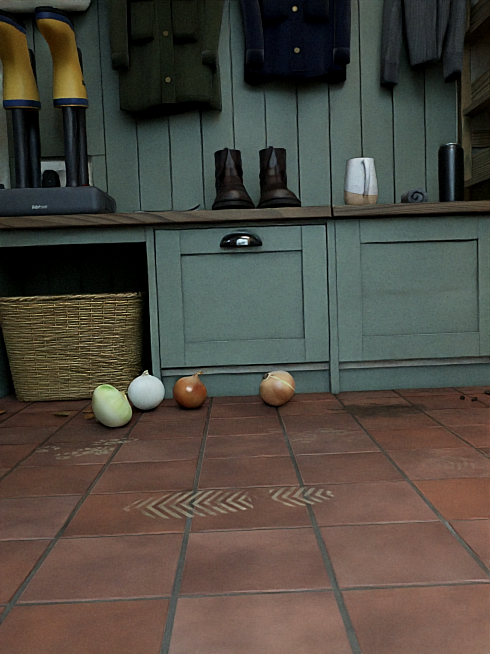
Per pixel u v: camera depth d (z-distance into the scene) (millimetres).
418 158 1909
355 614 552
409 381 1612
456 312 1580
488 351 1581
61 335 1632
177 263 1547
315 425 1257
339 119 1895
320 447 1093
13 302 1567
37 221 1503
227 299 1564
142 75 1791
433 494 841
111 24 1749
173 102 1779
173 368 1586
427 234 1556
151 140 1887
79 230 1540
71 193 1579
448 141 1907
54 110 1874
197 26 1766
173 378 1597
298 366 1592
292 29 1774
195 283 1560
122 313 1583
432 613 549
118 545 715
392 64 1807
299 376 1604
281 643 512
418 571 626
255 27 1769
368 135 1900
